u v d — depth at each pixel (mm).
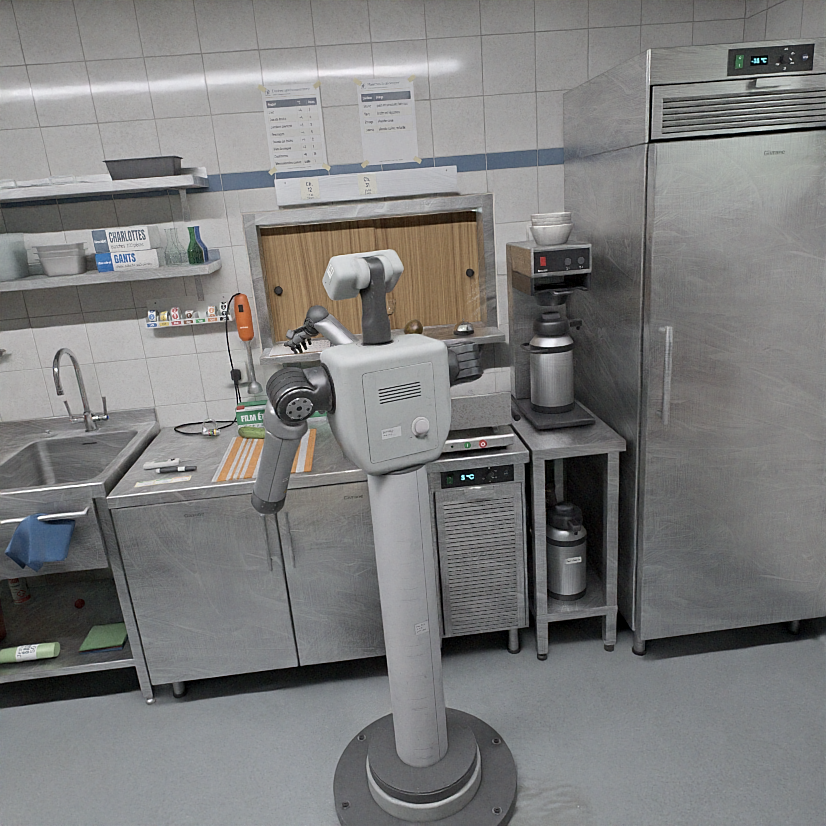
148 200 2498
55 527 2104
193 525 2133
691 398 2063
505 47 2463
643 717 2158
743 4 2499
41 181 2440
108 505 2080
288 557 2199
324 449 2333
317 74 2428
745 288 1975
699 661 2388
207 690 2446
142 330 2635
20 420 2672
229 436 2554
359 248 2726
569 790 1917
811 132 1861
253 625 2261
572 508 2413
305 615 2269
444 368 1584
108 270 2372
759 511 2207
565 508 2401
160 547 2144
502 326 2772
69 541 2146
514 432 2404
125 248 2359
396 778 1832
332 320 2087
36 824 1949
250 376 2669
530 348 2410
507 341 2793
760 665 2344
